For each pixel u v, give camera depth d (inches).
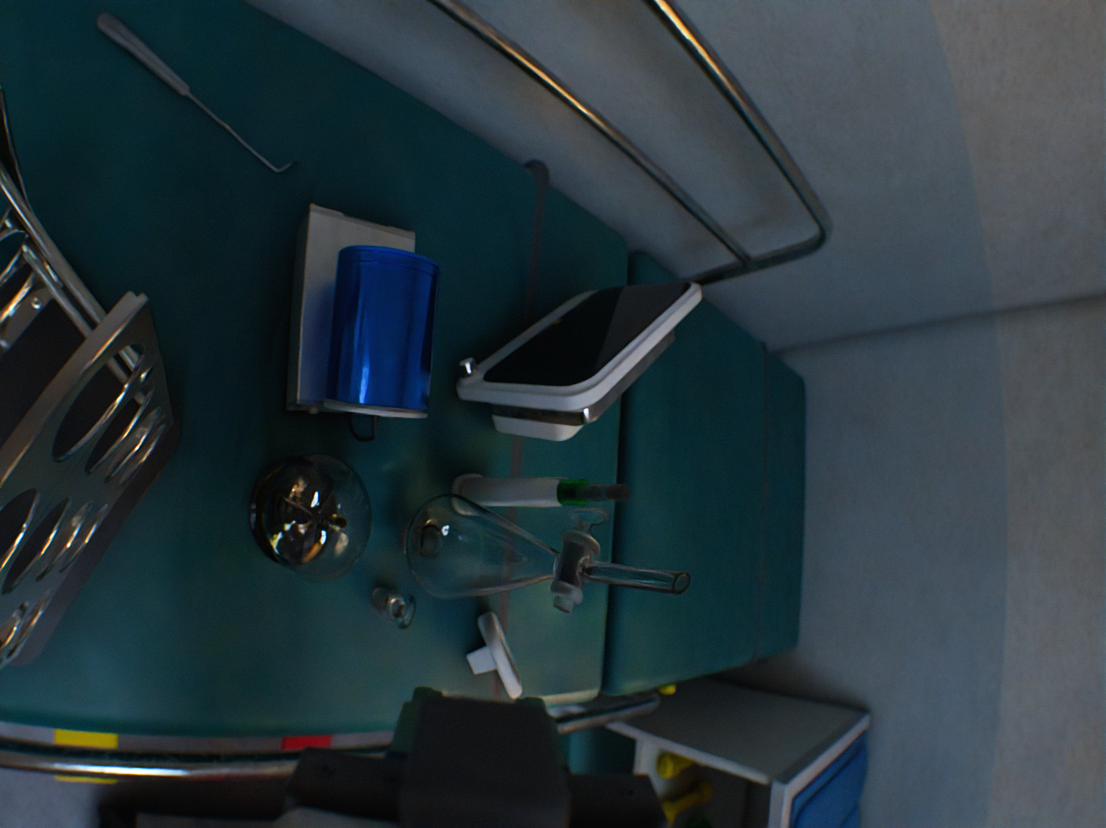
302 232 16.13
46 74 10.84
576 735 47.91
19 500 10.05
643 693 34.73
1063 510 34.01
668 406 31.41
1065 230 27.72
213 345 14.88
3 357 9.88
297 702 15.84
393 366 13.83
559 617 24.29
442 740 3.90
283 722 15.48
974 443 41.21
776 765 32.33
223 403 15.03
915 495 44.93
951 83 21.02
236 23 15.25
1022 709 33.55
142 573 12.91
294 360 15.65
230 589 14.75
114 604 12.23
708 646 33.22
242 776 15.90
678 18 17.64
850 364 52.17
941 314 43.73
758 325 53.47
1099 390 32.61
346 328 13.63
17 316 10.14
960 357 43.22
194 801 30.30
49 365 10.81
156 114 13.49
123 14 12.42
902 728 41.44
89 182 12.09
